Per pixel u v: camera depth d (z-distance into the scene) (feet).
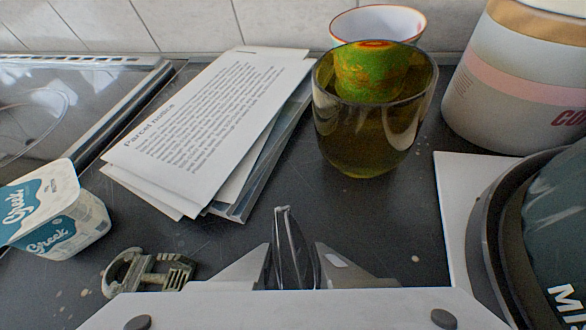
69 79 1.148
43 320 0.523
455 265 0.465
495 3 0.499
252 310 0.216
